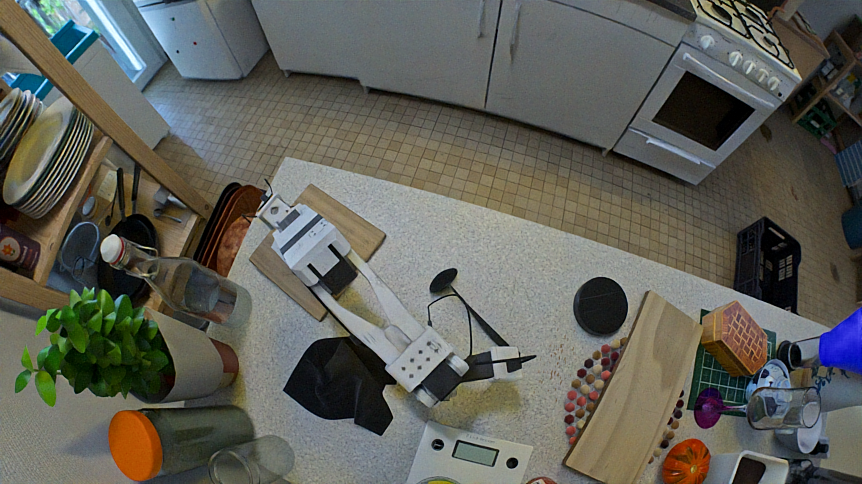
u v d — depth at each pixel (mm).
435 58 1271
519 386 460
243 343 480
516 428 439
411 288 510
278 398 452
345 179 574
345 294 508
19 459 119
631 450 391
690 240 1343
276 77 1696
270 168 1478
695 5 710
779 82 689
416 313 498
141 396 294
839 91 1213
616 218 1380
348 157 1487
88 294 234
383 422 441
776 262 1263
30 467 123
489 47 1143
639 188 1433
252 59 1671
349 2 1088
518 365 336
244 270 520
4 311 291
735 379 438
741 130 968
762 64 701
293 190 569
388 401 455
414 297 506
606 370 454
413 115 1564
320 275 297
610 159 1485
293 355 476
